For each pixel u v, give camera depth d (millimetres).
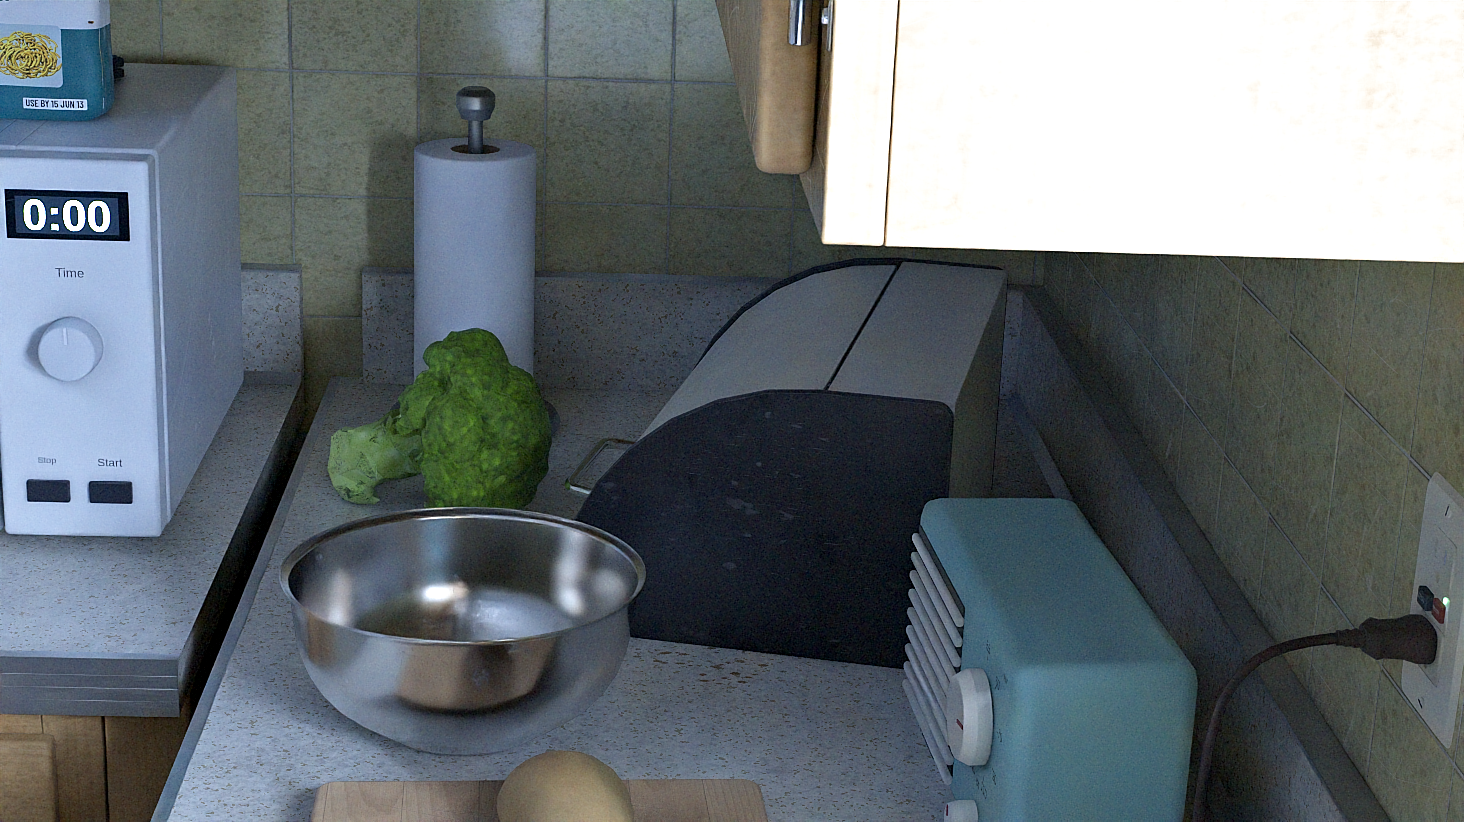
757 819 1310
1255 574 1417
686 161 2094
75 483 1685
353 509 1815
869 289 1795
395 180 2088
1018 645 1245
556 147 2085
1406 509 1151
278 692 1495
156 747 1593
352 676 1364
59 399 1665
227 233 1956
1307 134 746
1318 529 1293
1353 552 1231
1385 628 1094
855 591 1555
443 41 2052
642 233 2112
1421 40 739
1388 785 1167
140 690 1539
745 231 2115
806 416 1527
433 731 1368
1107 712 1223
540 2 2046
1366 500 1212
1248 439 1439
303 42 2047
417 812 1302
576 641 1369
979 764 1276
